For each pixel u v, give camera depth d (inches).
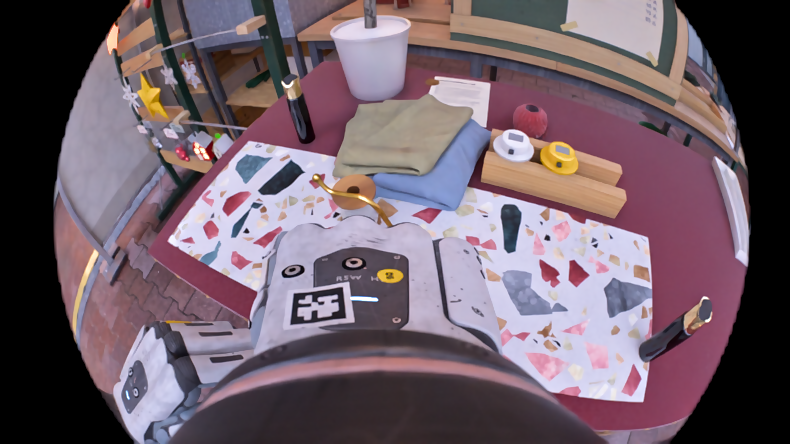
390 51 21.12
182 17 39.80
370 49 20.48
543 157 16.89
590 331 12.54
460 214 17.17
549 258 15.15
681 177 18.40
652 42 21.43
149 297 48.15
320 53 41.99
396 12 39.62
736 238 13.25
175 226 17.84
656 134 21.77
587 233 15.89
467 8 28.69
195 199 19.23
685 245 14.68
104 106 40.92
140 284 49.94
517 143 16.69
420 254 4.16
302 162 20.51
